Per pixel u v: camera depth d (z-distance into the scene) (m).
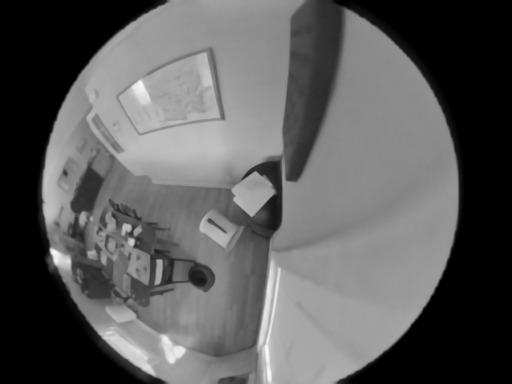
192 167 1.662
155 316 1.026
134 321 0.754
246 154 1.368
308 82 0.209
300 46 0.179
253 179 1.162
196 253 1.615
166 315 1.083
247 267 1.521
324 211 0.304
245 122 1.006
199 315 1.163
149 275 0.727
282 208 1.048
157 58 0.388
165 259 1.042
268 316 0.723
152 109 0.803
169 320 1.041
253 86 0.706
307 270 0.305
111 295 0.879
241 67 0.574
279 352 0.283
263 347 0.525
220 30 0.305
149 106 0.765
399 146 0.074
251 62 0.537
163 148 1.327
